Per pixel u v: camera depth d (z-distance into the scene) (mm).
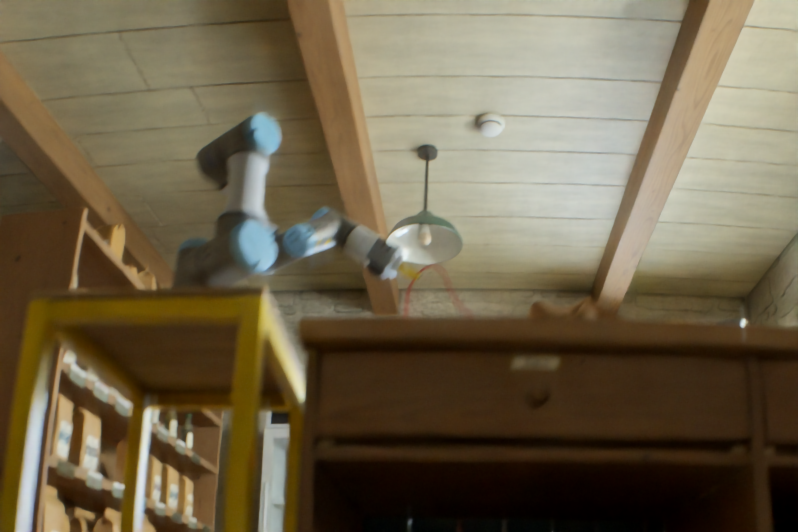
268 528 3735
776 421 1060
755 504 1045
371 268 1375
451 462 1079
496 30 2483
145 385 1389
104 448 3010
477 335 1053
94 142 3049
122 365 1279
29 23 2351
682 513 1424
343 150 2929
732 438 1056
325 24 2234
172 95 2782
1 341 2119
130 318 1014
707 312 4578
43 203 3496
